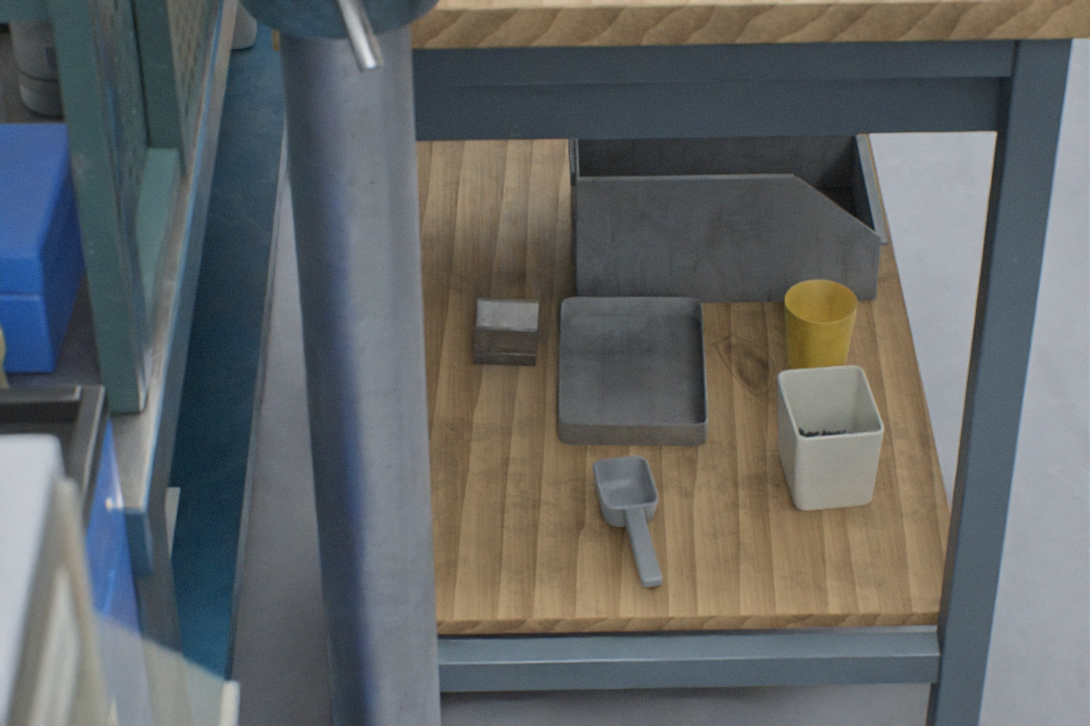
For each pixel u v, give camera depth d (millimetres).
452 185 2778
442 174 2794
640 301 2579
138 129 1582
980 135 3308
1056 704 2518
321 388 1498
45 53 1661
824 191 2757
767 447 2432
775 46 1863
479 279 2644
